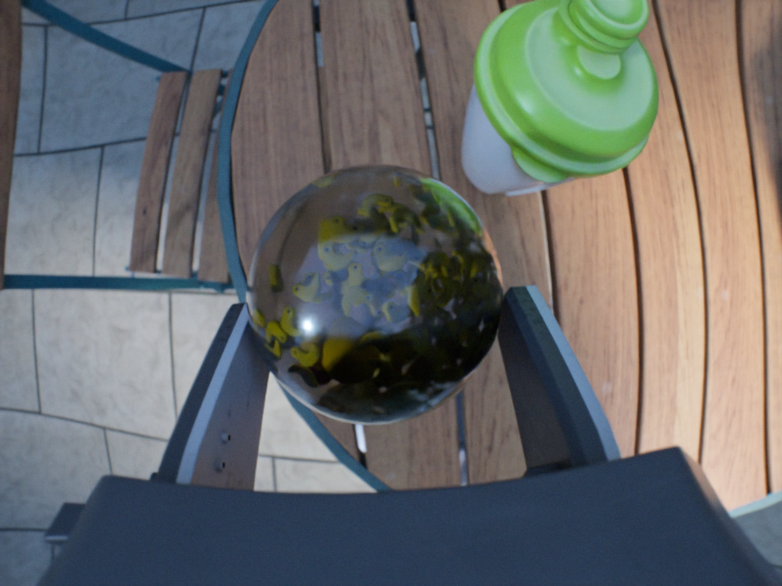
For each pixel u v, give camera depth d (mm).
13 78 390
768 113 298
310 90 307
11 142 396
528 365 89
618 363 311
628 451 314
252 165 310
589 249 308
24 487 1100
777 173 300
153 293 1059
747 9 294
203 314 1057
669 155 302
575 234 308
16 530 1109
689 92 299
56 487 1097
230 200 315
